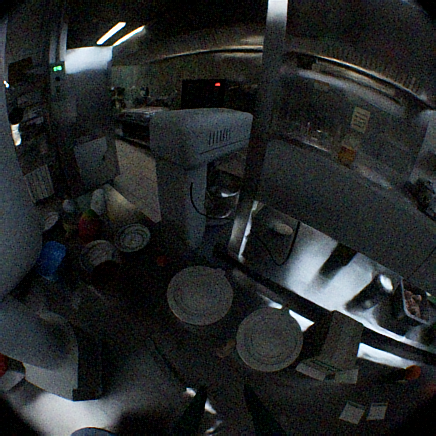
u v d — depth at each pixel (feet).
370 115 4.711
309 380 0.574
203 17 3.722
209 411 0.444
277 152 0.731
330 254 1.538
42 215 3.443
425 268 0.393
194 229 2.284
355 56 3.404
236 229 1.129
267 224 1.844
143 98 11.055
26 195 0.280
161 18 4.392
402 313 0.745
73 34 3.978
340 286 1.223
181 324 0.879
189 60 8.385
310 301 0.950
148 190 7.154
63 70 2.058
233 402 0.509
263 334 0.707
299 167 0.699
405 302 0.763
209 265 1.259
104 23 4.261
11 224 0.215
